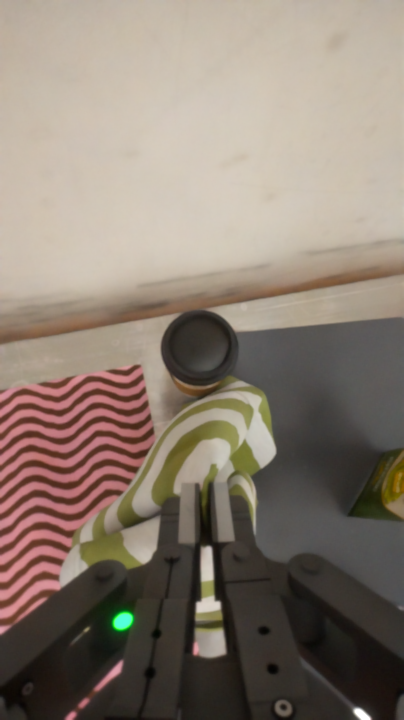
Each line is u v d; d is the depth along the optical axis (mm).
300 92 279
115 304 495
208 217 382
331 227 444
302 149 329
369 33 251
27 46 216
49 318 491
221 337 361
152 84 251
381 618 105
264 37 239
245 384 434
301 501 428
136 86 250
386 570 414
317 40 248
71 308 481
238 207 378
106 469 427
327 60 262
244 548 127
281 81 268
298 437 449
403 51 267
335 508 429
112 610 117
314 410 459
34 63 224
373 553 418
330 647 119
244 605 103
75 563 224
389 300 514
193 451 203
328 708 86
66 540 404
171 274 460
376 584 409
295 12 230
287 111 291
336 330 492
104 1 205
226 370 355
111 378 457
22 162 282
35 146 272
